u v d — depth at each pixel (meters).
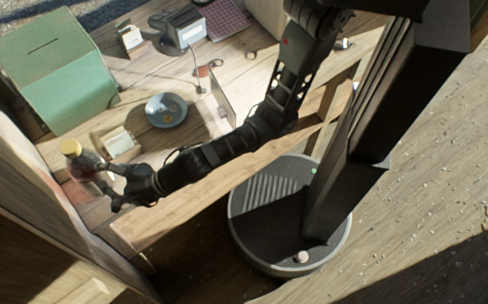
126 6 2.598
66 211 1.027
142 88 1.321
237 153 0.958
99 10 2.580
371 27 1.441
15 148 0.924
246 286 1.964
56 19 1.104
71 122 1.228
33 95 1.058
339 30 0.783
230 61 1.370
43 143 1.237
